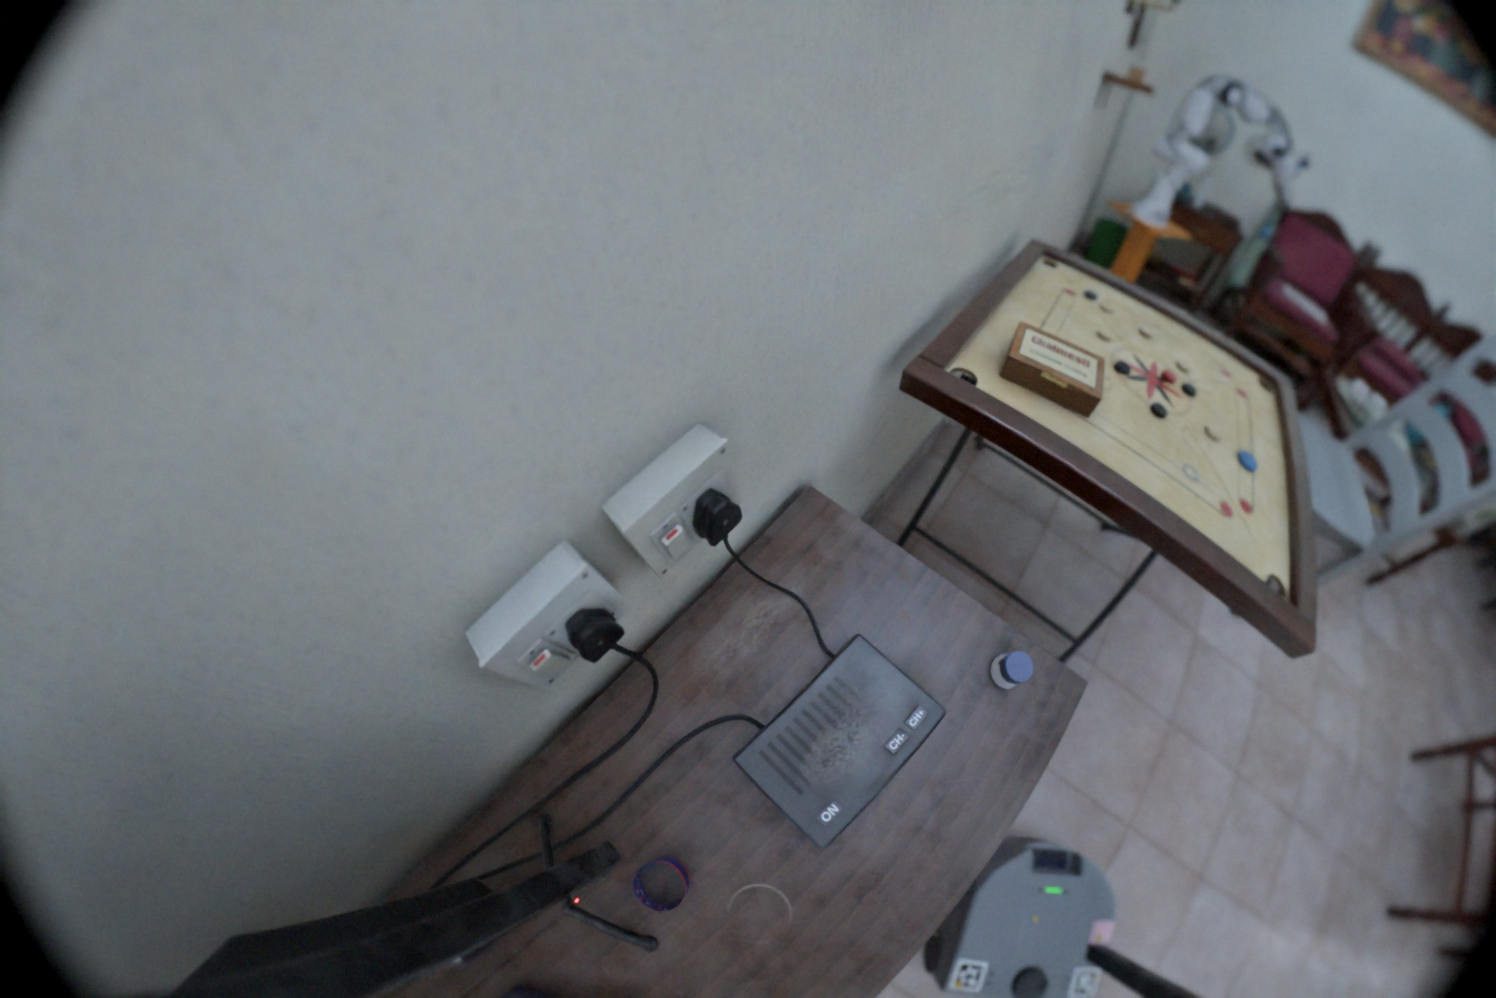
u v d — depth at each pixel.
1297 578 0.309
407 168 0.100
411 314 0.133
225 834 0.119
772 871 0.331
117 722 0.062
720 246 0.242
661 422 0.299
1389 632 0.617
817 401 0.478
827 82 0.208
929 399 0.541
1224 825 0.549
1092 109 0.793
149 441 0.066
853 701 0.388
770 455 0.464
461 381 0.168
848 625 0.470
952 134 0.352
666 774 0.393
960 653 0.437
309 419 0.118
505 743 0.361
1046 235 1.118
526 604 0.259
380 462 0.153
